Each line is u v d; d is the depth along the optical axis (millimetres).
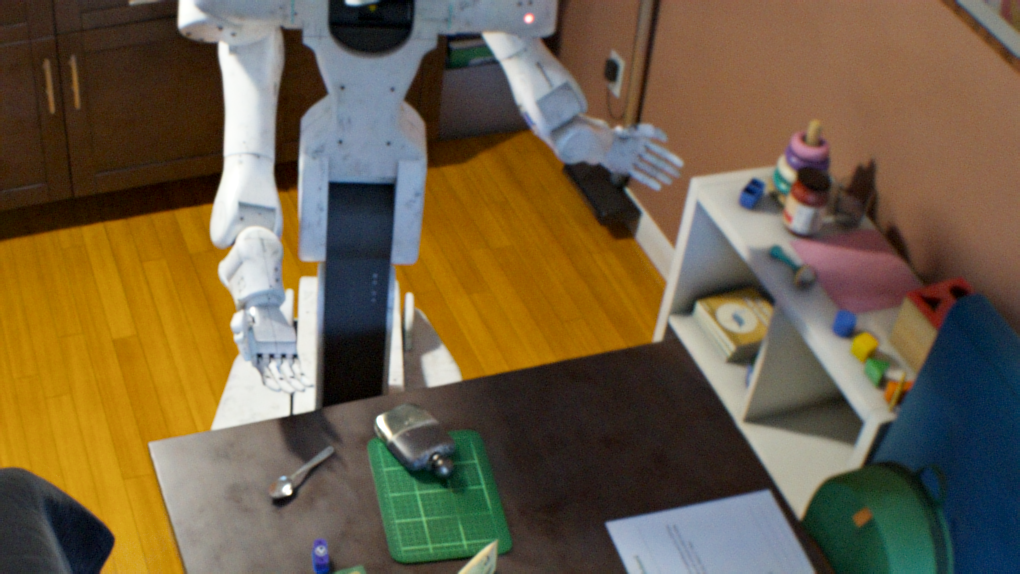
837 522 1956
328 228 2233
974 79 2131
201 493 2020
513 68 2211
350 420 2116
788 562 1900
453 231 3627
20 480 1697
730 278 2824
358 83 2012
